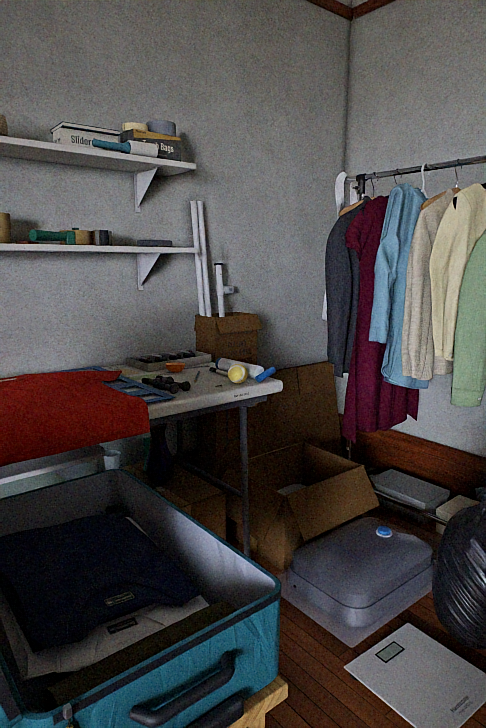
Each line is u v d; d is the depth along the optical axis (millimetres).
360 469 2099
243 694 786
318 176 2616
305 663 1470
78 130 1695
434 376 2467
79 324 1948
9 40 1649
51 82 1748
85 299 1947
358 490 2043
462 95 2193
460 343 1635
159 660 667
